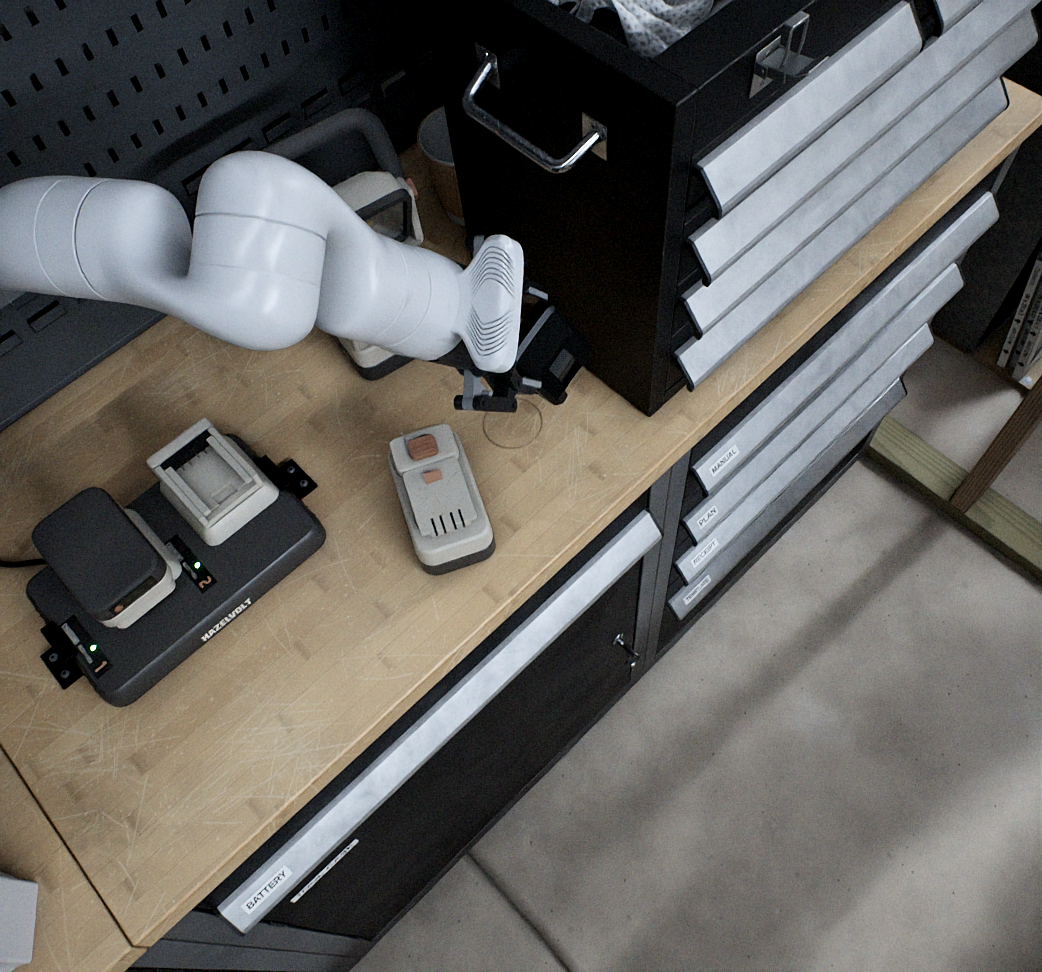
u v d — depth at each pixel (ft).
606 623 4.214
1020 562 6.074
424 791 3.823
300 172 1.648
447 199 3.550
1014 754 5.566
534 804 5.608
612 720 5.815
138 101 2.926
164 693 2.856
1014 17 2.967
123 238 1.675
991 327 6.692
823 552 6.253
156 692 2.859
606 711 5.617
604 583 3.434
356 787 3.079
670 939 5.220
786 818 5.480
